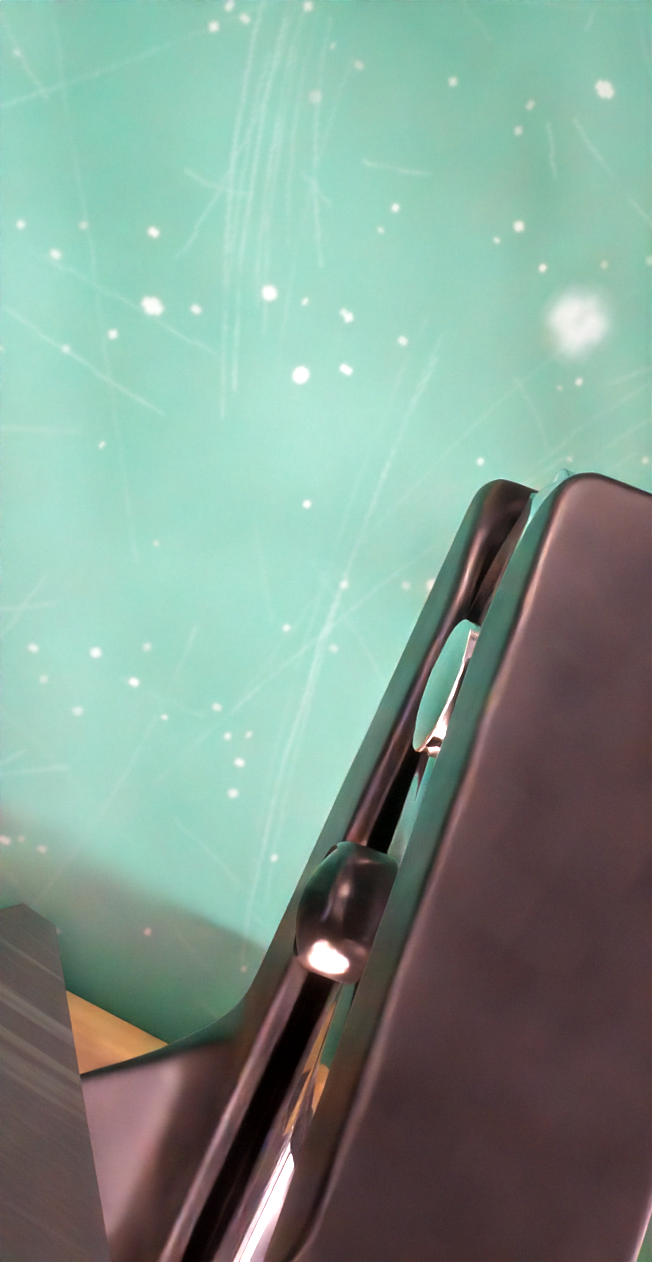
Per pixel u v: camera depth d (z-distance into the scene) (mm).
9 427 179
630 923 82
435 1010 80
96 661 189
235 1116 105
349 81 179
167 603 190
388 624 198
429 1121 79
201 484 187
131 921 199
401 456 192
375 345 188
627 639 83
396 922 82
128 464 184
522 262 190
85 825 194
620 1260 80
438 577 102
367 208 184
